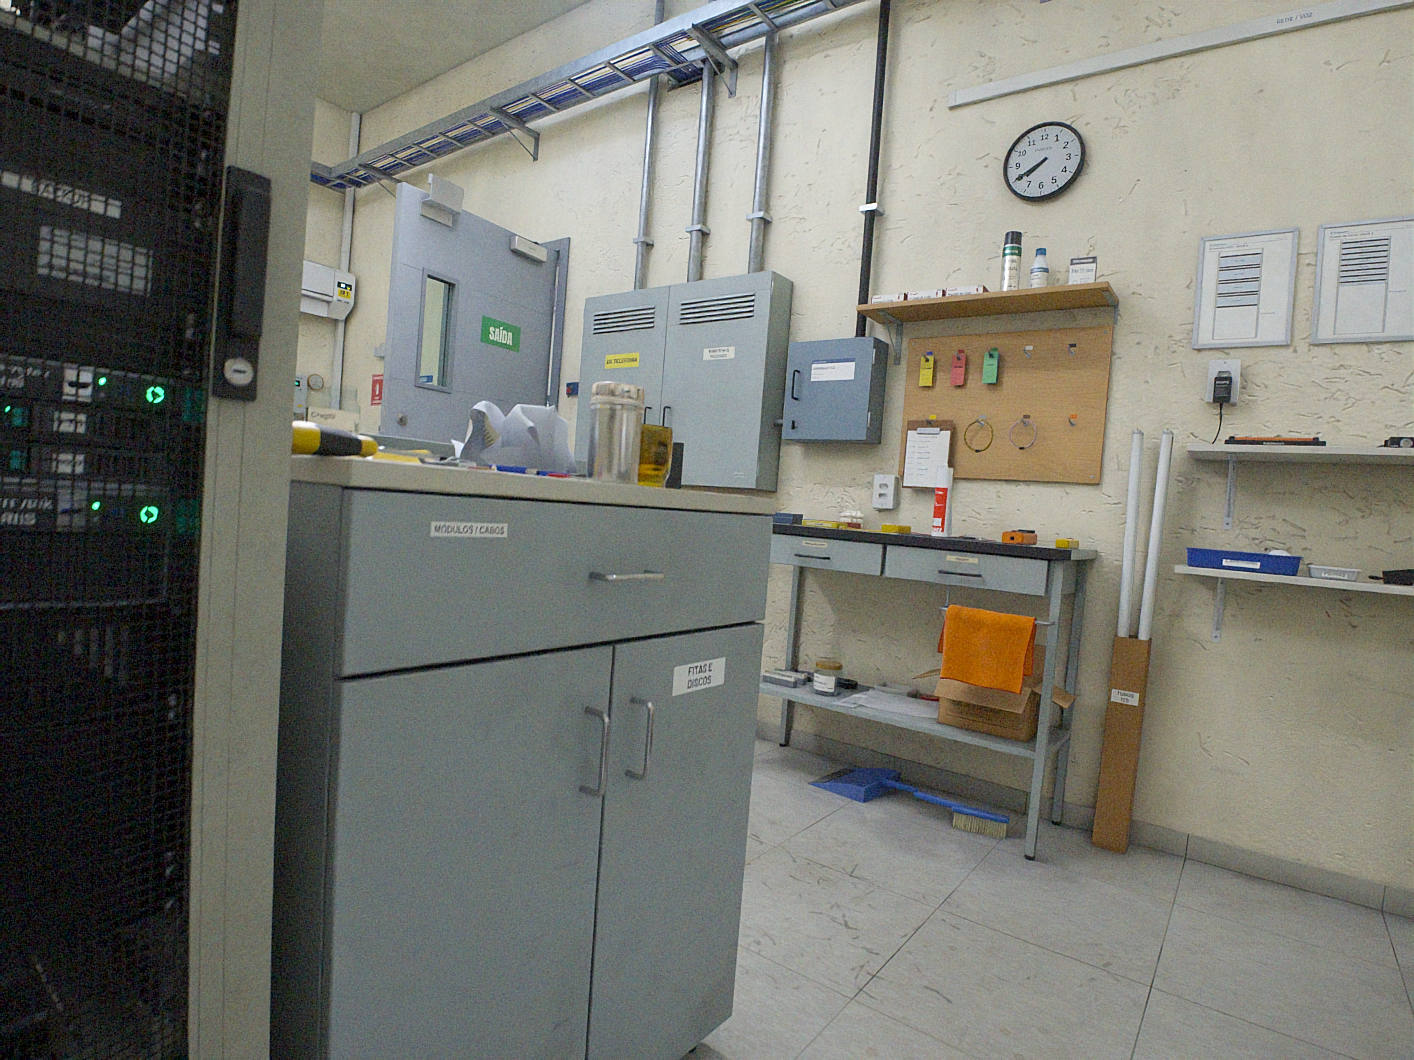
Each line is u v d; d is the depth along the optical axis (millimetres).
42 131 441
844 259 2809
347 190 4952
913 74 2650
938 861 2004
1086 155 2307
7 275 501
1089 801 2281
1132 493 2130
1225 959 1597
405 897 722
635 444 966
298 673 703
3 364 493
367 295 4867
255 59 549
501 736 801
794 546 2490
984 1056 1259
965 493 2527
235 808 585
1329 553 1938
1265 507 2025
